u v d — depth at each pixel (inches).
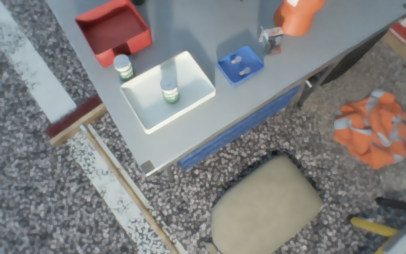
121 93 22.87
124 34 24.90
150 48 24.54
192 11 26.18
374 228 39.25
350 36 25.56
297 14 23.37
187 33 25.22
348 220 44.60
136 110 22.22
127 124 21.89
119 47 22.52
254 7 26.54
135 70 23.69
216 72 23.79
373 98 52.20
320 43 25.18
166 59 24.16
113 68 23.72
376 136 48.25
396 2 27.27
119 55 21.48
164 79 20.62
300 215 41.75
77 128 48.94
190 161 43.87
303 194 42.71
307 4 21.65
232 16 26.06
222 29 25.48
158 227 43.45
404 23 55.52
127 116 22.14
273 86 23.43
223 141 45.24
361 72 55.99
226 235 40.81
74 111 50.87
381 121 50.23
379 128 48.18
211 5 26.50
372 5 27.03
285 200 42.14
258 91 23.22
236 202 42.04
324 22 26.09
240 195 42.49
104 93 22.84
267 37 23.82
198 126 21.97
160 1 26.54
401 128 48.87
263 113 46.86
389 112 49.98
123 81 23.28
